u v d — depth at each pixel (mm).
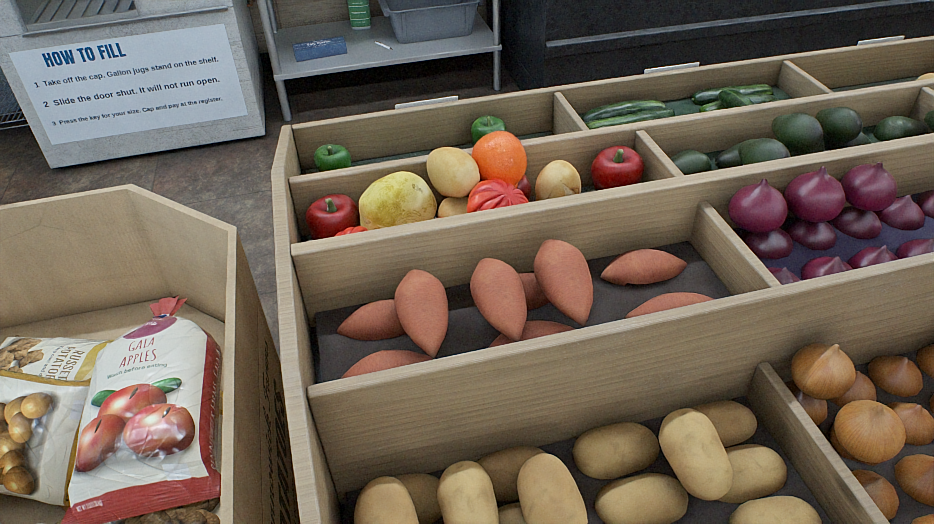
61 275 1351
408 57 3049
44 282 1351
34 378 1051
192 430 921
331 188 1069
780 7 2948
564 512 733
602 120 1504
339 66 2996
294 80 3413
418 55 3061
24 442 995
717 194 987
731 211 951
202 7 2561
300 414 697
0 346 1222
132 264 1378
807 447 832
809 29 3059
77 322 1398
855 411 798
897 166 1048
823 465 806
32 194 2700
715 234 956
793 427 854
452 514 744
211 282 1313
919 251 954
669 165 1063
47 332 1377
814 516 789
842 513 786
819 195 935
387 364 814
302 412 698
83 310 1418
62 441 1018
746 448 857
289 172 1117
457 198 1054
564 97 1534
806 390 864
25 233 1274
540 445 902
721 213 1014
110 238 1327
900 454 864
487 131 1445
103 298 1412
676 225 1006
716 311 814
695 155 1142
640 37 2845
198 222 1198
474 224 908
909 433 872
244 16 2968
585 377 831
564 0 2682
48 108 2646
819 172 945
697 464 775
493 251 947
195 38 2626
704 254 997
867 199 961
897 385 932
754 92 1602
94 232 1310
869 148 1022
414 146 1516
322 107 3184
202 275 1315
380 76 3418
